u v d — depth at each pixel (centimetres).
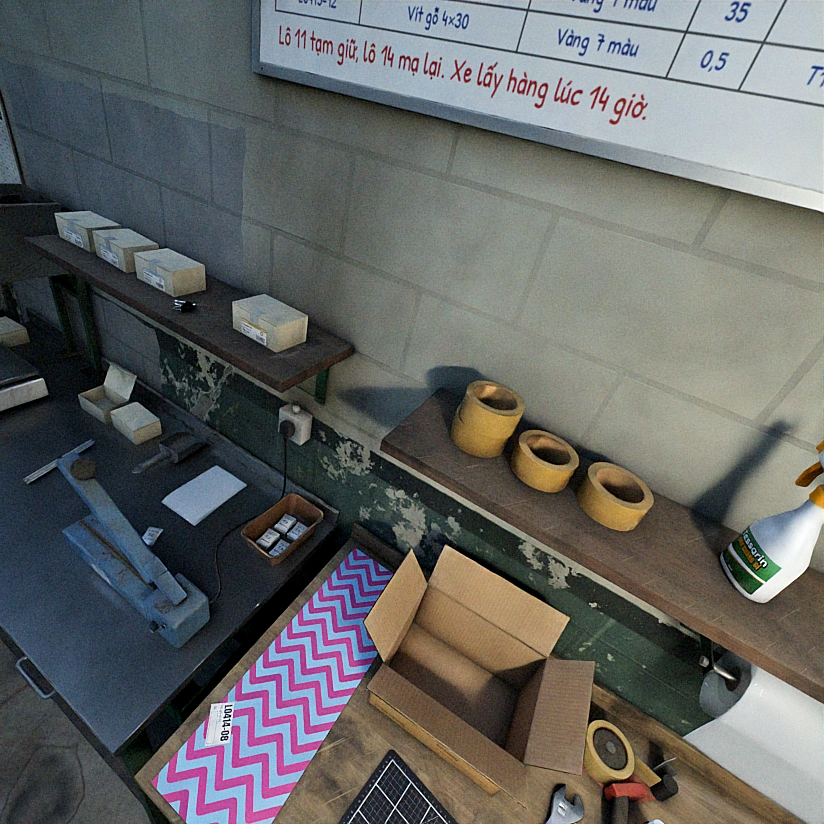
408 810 79.7
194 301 99.8
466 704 96.3
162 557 110.4
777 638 55.5
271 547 118.8
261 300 93.0
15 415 139.5
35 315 179.4
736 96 50.8
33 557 103.7
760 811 90.5
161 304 95.3
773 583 57.1
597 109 57.9
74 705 82.5
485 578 94.8
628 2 52.3
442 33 63.6
